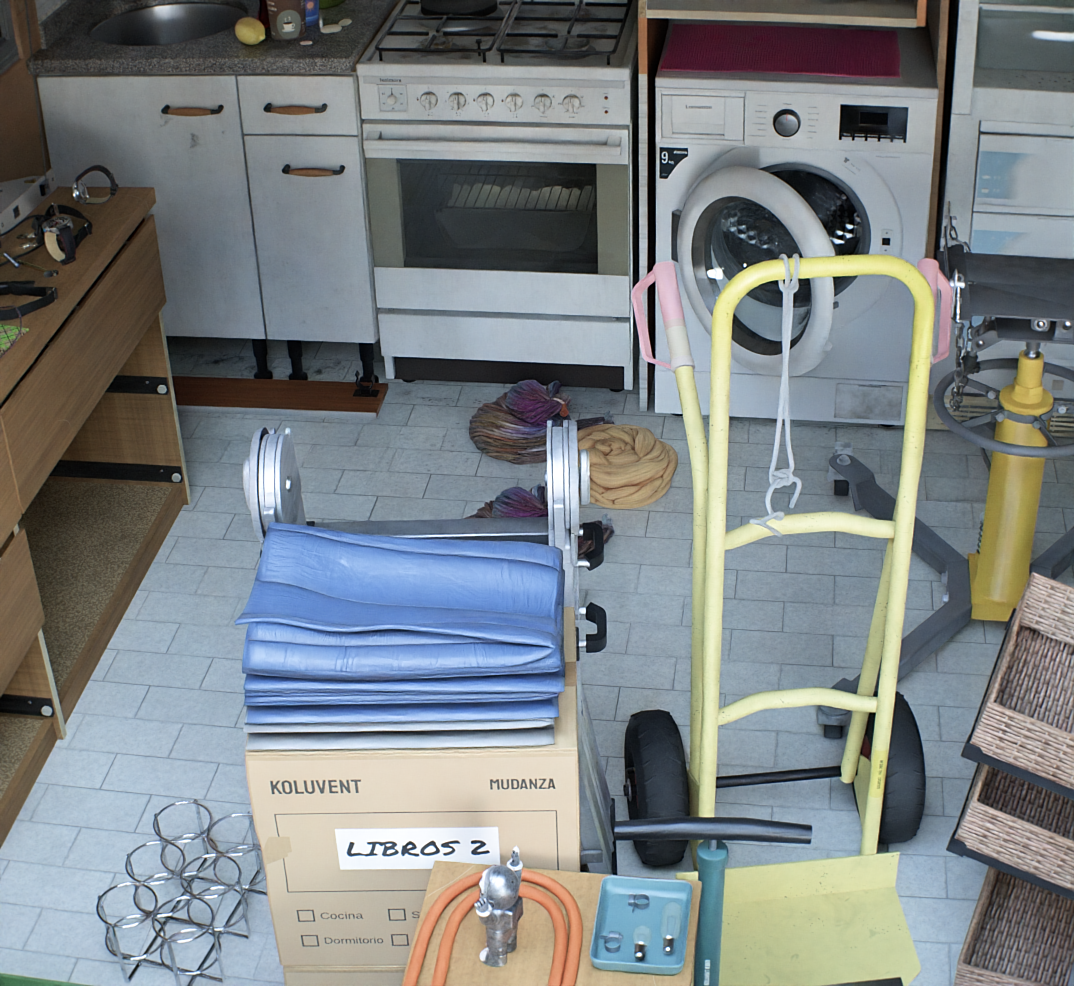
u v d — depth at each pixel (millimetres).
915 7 3652
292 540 2195
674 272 2573
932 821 3044
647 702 3341
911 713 2902
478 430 4082
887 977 2746
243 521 3889
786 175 4233
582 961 2055
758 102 3719
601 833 2779
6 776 3138
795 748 3218
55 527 3808
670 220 3905
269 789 2141
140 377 3778
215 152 4011
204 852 3015
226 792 3162
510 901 1992
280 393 4321
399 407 4278
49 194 3538
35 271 3239
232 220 4102
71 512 3855
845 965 2771
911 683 3359
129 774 3207
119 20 4231
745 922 2859
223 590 3677
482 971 2047
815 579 3648
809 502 3885
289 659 2052
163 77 3924
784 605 3578
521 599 2163
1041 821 2581
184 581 3707
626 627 3535
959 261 3170
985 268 3152
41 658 3182
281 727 2094
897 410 4082
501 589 2171
